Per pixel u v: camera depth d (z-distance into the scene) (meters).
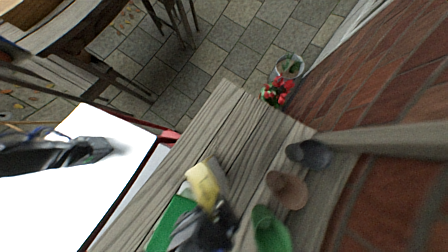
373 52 0.607
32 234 0.454
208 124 0.446
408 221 0.239
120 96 1.445
